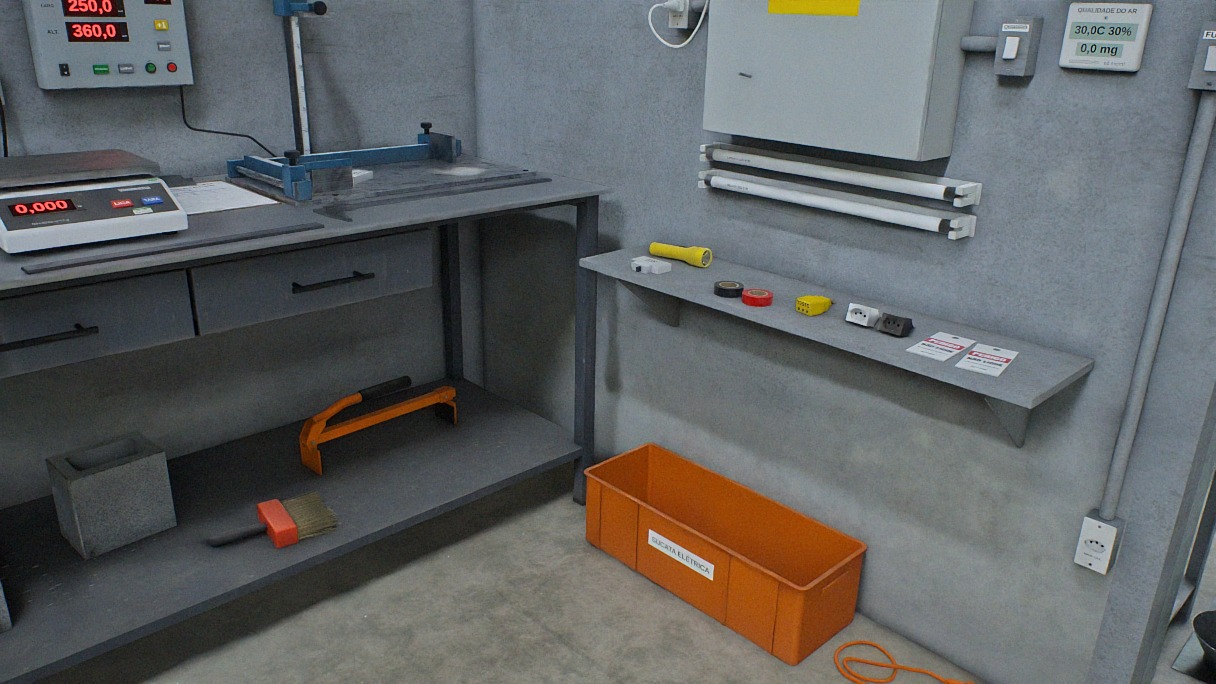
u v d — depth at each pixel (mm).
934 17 1513
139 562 1888
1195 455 1504
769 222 2014
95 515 1878
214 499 2132
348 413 2593
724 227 2110
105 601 1765
